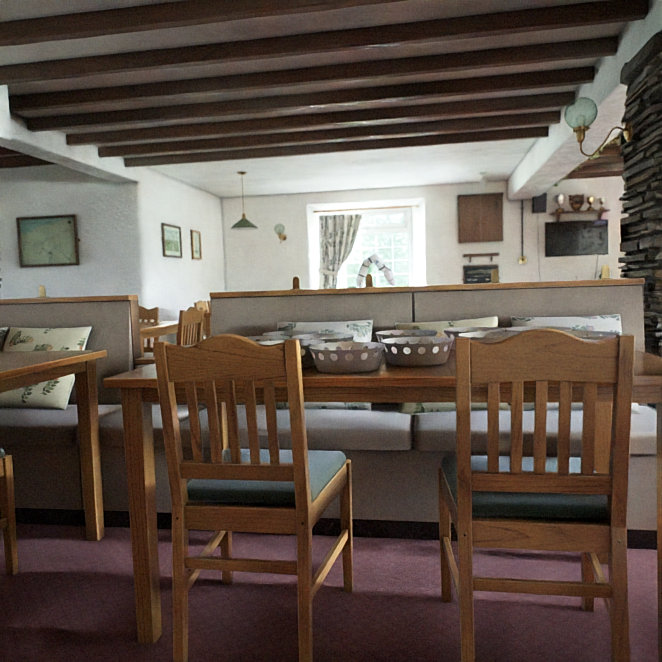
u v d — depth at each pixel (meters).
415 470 2.162
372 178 6.933
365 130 4.637
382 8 2.666
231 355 1.389
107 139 4.531
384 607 1.758
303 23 2.796
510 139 4.904
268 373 1.382
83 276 5.920
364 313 2.629
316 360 1.520
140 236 5.792
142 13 2.570
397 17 2.761
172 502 1.499
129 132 4.496
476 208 7.318
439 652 1.538
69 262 5.921
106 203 5.814
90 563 2.111
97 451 2.297
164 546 2.228
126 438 1.575
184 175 6.380
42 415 2.536
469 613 1.339
